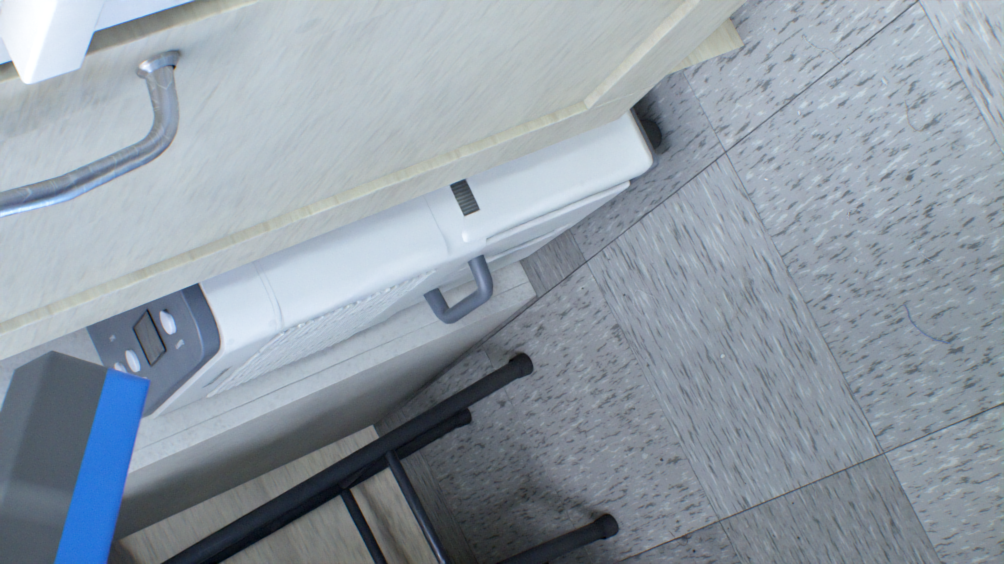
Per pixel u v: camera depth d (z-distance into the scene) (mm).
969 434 1441
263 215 1188
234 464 2105
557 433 2037
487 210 1521
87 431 113
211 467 2019
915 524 1543
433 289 1709
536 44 1108
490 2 972
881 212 1435
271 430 1960
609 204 1771
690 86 1589
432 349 1970
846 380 1553
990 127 1299
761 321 1627
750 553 1785
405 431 1956
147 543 2312
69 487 109
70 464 110
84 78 755
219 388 1629
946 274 1396
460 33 1001
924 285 1423
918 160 1376
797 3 1428
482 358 2127
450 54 1033
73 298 1139
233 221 1163
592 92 1321
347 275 1452
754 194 1567
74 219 979
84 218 986
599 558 2062
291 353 1629
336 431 2321
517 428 2117
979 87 1293
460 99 1148
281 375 1817
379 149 1170
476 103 1179
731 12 1254
